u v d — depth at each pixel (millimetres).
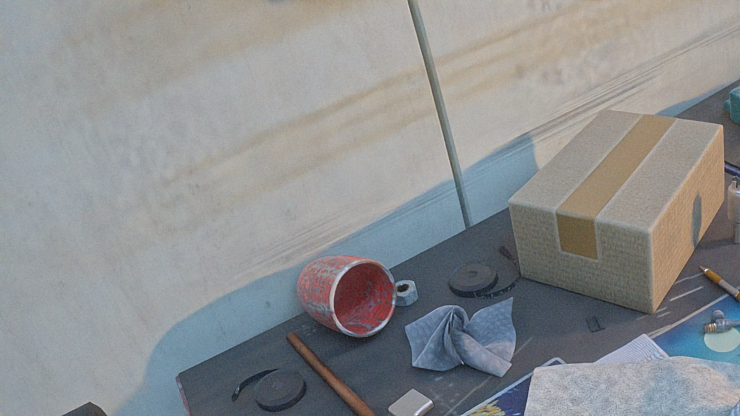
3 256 629
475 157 812
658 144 677
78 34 587
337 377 656
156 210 680
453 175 830
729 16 917
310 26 676
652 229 564
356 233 785
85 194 644
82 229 655
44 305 664
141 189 666
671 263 615
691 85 928
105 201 655
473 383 610
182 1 616
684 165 628
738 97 823
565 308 658
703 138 660
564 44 807
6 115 585
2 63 566
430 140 780
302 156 724
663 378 518
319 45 687
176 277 715
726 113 883
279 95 690
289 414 643
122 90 624
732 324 545
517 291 704
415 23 734
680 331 573
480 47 762
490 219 836
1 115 582
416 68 740
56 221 641
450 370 634
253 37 657
